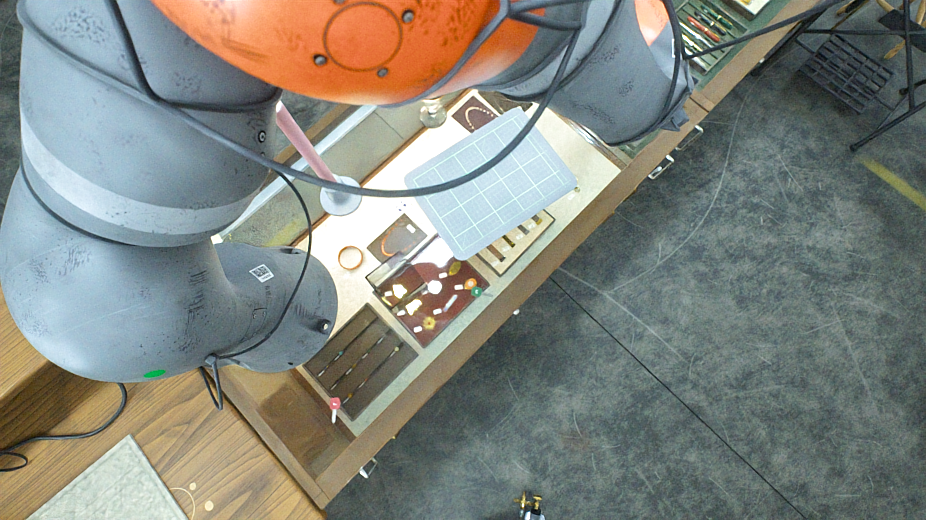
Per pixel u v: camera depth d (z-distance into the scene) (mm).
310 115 1891
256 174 278
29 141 231
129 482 708
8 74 1948
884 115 1869
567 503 1530
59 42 199
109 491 705
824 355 1641
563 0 157
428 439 1582
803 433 1578
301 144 594
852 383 1617
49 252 341
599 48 292
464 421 1595
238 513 700
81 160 221
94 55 200
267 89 262
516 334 1667
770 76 1917
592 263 1729
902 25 1502
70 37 197
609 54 315
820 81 1806
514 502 1532
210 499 705
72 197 242
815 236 1748
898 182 1798
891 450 1563
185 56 217
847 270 1715
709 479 1545
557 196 818
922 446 1565
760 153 1833
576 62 300
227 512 700
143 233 267
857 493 1532
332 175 726
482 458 1566
